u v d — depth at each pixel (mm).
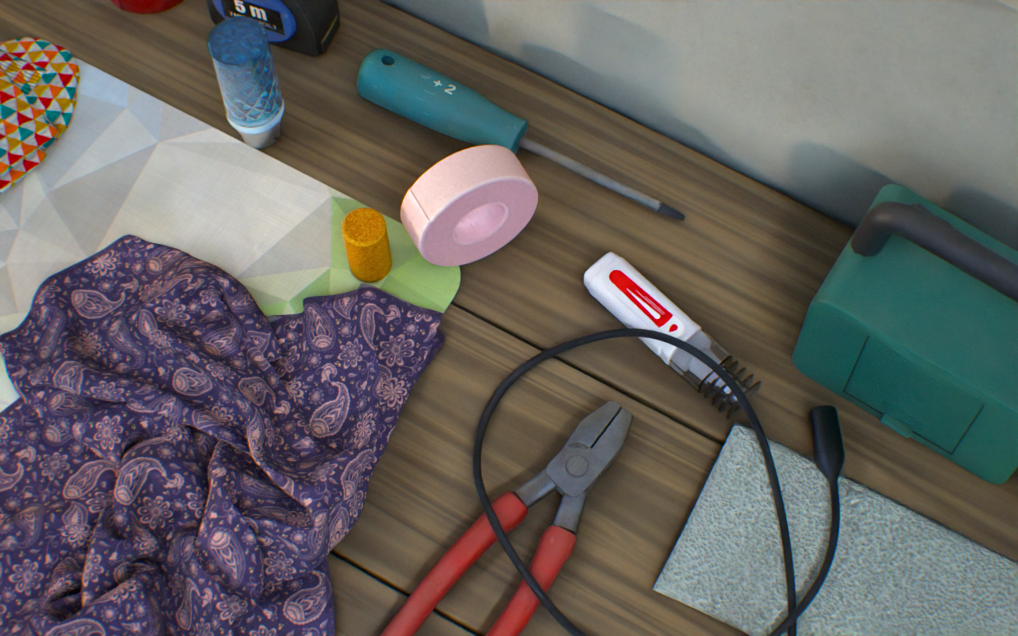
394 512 839
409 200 855
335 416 853
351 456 814
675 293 890
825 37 785
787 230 906
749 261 898
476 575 825
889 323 784
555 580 823
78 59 957
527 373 871
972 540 826
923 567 817
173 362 853
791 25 792
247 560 795
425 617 807
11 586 818
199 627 790
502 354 876
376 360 853
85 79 951
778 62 823
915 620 805
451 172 844
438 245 865
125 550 794
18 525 819
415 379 863
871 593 812
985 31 714
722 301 888
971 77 747
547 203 914
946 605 808
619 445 839
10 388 867
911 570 816
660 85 901
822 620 806
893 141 825
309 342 862
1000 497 838
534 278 895
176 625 801
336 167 925
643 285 872
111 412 840
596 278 875
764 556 821
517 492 830
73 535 828
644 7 846
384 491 844
